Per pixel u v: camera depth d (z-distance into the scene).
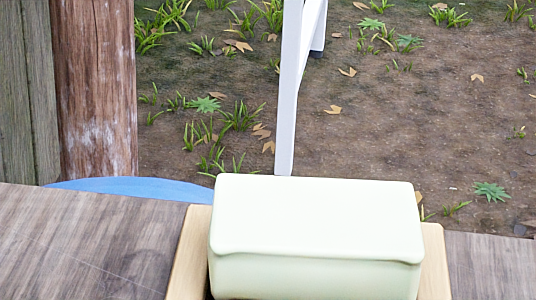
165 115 2.233
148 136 2.157
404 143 2.183
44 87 1.601
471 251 0.441
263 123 2.225
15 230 0.438
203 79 2.378
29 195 0.460
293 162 2.100
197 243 0.410
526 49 2.586
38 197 0.459
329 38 2.590
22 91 1.501
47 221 0.444
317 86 2.376
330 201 0.393
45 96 1.611
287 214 0.384
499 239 0.450
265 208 0.387
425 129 2.235
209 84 2.359
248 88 2.352
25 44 1.501
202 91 2.330
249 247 0.367
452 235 0.450
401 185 0.404
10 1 1.417
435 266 0.405
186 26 2.575
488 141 2.205
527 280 0.427
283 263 0.369
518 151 2.177
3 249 0.427
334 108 2.291
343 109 2.291
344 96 2.342
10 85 1.448
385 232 0.378
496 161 2.141
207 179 2.032
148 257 0.427
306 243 0.370
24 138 1.531
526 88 2.413
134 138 1.372
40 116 1.596
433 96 2.360
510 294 0.419
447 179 2.075
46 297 0.403
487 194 2.033
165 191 0.813
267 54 2.501
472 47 2.582
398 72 2.440
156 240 0.437
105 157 1.347
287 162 2.003
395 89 2.380
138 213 0.452
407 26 2.670
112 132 1.332
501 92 2.391
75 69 1.282
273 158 2.109
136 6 2.688
